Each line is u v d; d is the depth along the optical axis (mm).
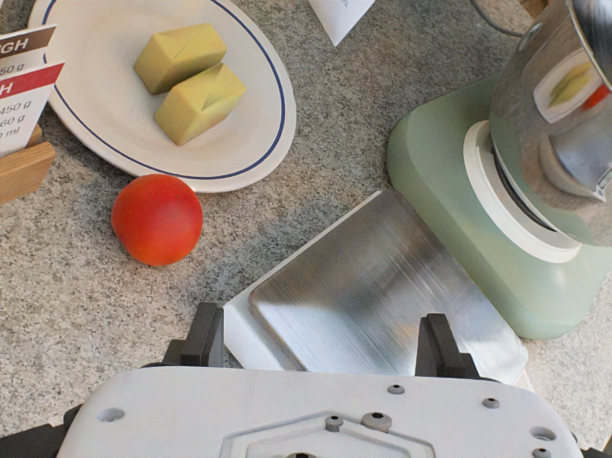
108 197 529
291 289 505
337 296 522
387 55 787
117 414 154
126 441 142
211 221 566
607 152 554
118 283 501
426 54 828
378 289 545
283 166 631
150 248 490
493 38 928
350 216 568
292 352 482
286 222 603
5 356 437
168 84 582
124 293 499
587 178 575
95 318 480
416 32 840
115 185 536
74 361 458
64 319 468
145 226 484
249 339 495
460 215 650
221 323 237
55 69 413
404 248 580
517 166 623
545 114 582
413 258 580
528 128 601
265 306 487
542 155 596
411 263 576
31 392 435
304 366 482
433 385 167
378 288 546
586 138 560
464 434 148
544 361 684
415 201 659
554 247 677
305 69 707
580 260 715
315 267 525
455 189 664
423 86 794
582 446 657
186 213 493
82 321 474
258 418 150
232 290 546
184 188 502
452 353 213
